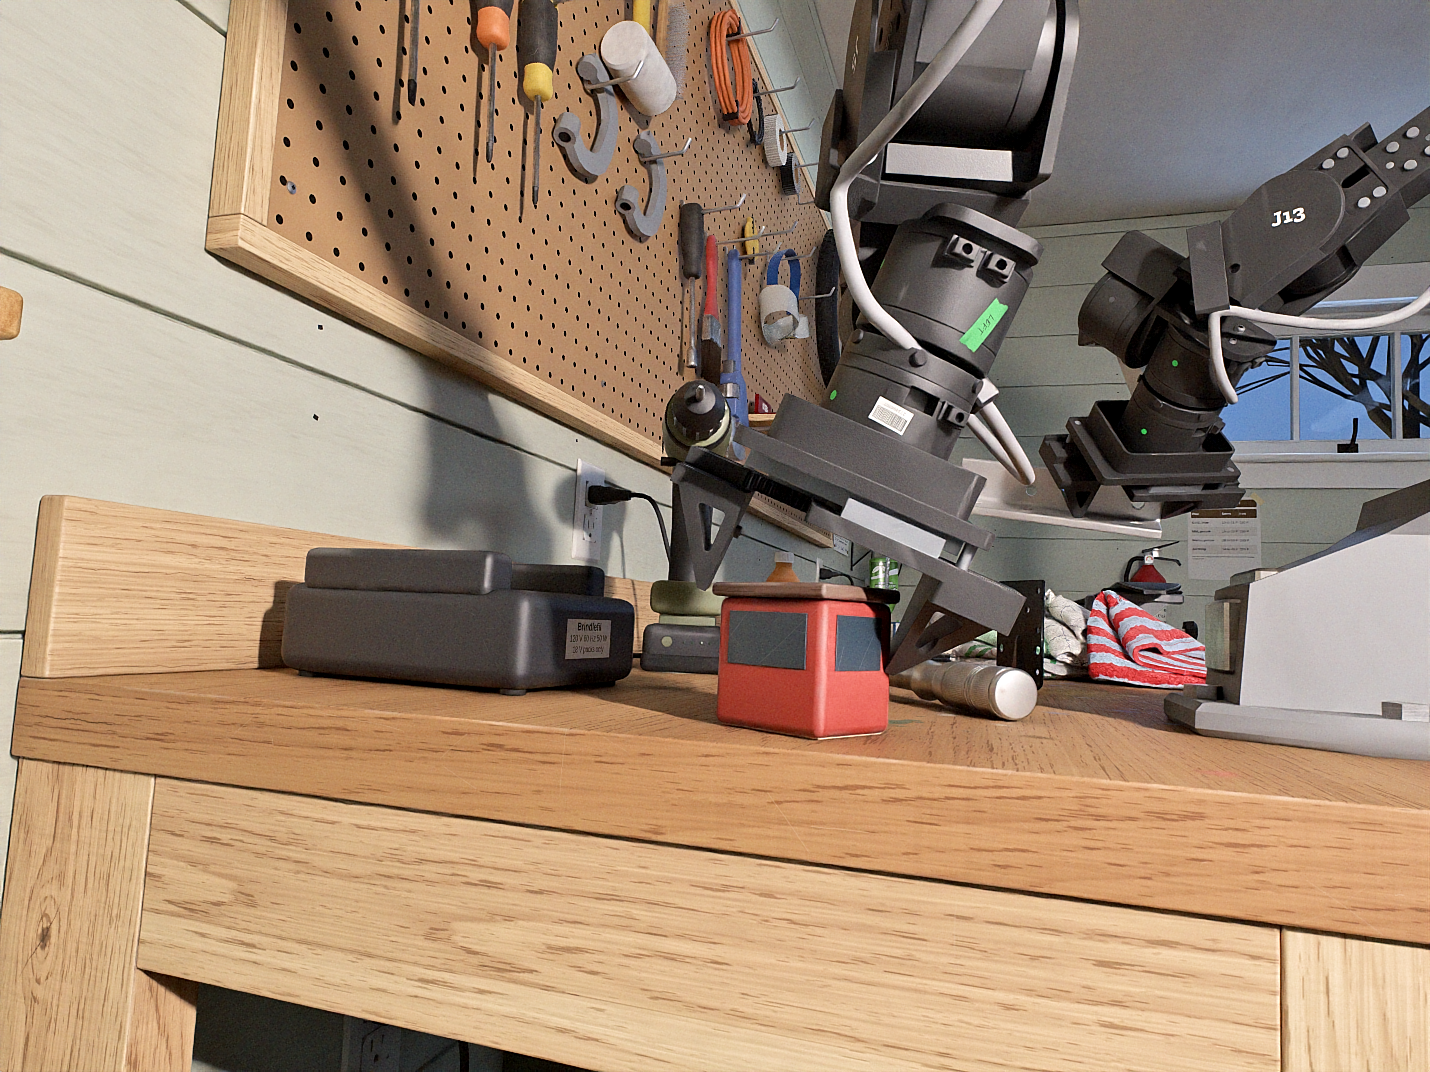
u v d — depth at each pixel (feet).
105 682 1.408
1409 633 1.361
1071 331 10.508
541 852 1.137
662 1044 1.065
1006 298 1.112
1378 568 1.382
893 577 9.168
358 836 1.223
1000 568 10.494
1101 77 7.847
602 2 3.263
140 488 1.643
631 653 1.848
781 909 1.037
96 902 1.354
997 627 1.102
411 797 1.188
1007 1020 0.952
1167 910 0.917
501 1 2.416
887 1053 0.986
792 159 5.678
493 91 2.420
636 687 1.831
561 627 1.593
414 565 1.588
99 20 1.553
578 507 3.305
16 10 1.423
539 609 1.528
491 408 2.760
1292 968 0.878
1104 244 10.489
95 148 1.550
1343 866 0.863
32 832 1.408
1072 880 0.934
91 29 1.539
